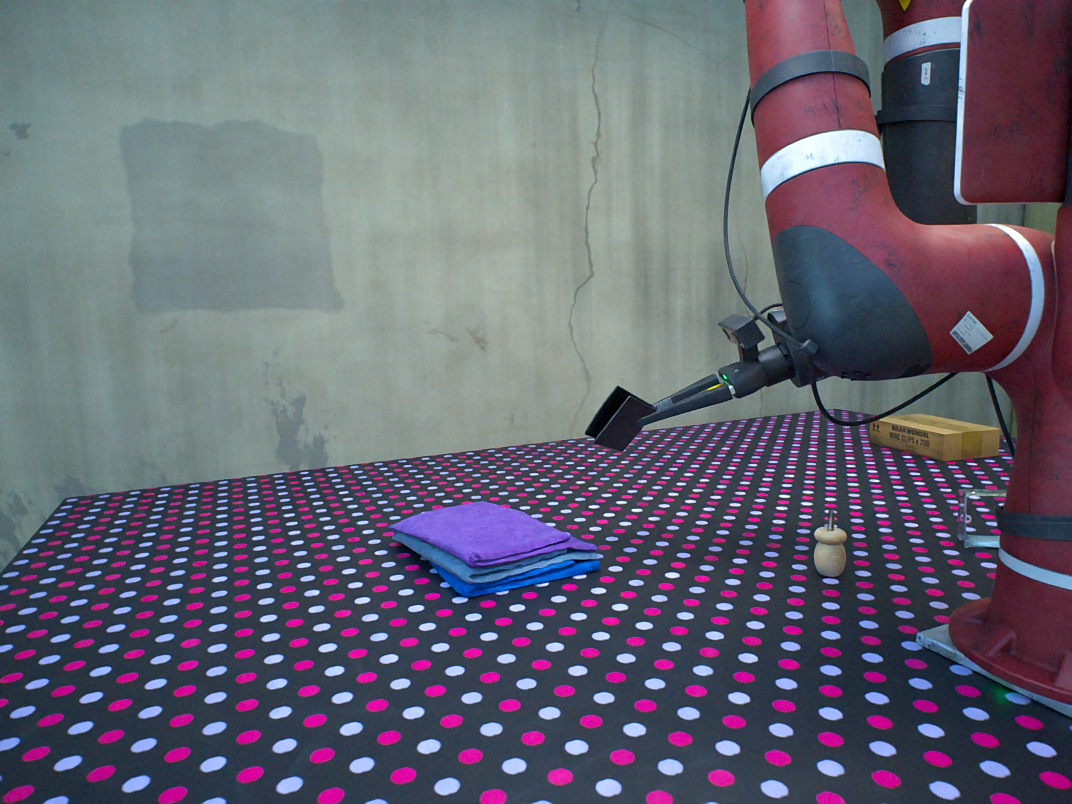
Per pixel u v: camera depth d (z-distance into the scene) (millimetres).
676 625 749
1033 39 574
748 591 828
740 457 1504
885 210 613
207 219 1437
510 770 526
